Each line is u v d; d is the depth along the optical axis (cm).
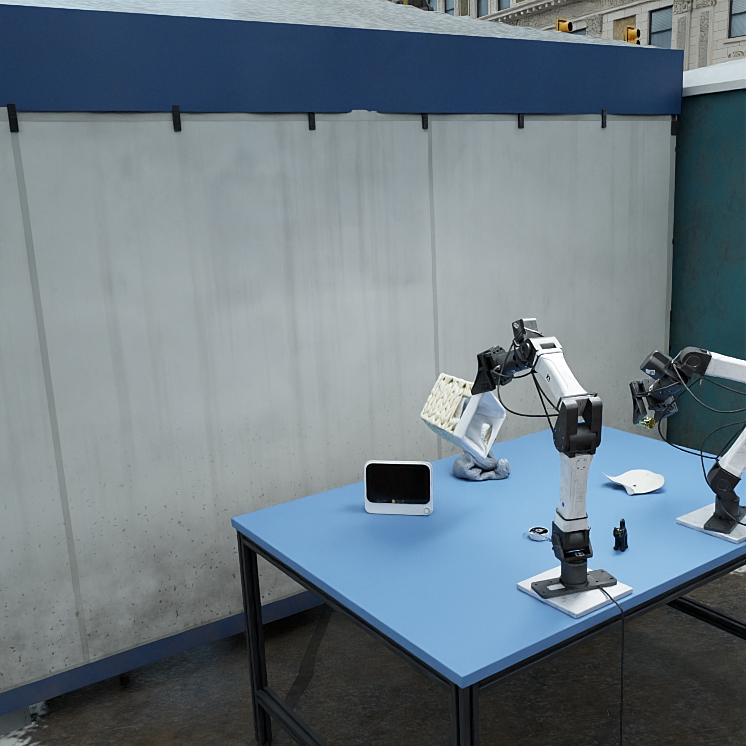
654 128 404.5
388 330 337.6
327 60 303.2
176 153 279.3
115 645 295.4
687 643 321.5
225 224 292.9
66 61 255.7
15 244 256.8
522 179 363.9
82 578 285.4
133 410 285.1
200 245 289.2
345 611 208.6
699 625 333.7
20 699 280.0
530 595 200.9
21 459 268.0
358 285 326.8
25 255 258.8
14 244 256.7
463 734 174.0
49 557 277.8
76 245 266.5
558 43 361.5
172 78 274.1
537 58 356.3
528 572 212.6
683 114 422.1
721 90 399.4
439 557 223.5
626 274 409.8
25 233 257.6
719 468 229.8
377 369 337.7
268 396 312.5
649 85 396.0
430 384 353.6
